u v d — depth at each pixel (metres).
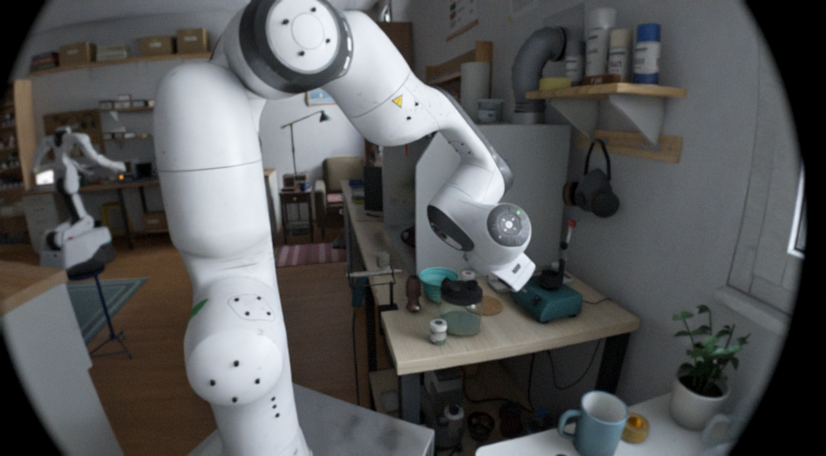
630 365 0.889
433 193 0.982
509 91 1.428
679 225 0.736
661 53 0.735
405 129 0.478
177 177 0.337
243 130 0.361
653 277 0.813
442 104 0.515
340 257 3.518
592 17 0.818
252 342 0.335
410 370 0.715
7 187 3.509
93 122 3.805
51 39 3.508
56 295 0.946
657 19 0.729
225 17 3.909
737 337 0.599
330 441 0.631
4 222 3.855
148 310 2.532
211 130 0.335
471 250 0.619
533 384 1.385
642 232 0.841
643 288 0.845
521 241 0.540
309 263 3.385
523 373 1.462
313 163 4.546
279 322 0.390
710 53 0.617
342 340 2.202
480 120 1.305
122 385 1.744
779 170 0.496
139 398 1.664
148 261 3.475
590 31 0.831
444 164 0.967
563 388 1.106
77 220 3.216
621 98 0.714
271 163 4.443
